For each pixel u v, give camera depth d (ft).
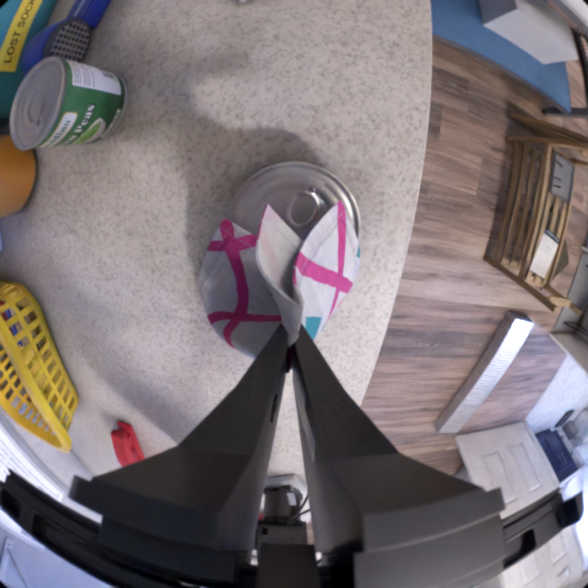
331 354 0.858
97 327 0.835
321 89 0.522
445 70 2.525
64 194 0.614
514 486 4.094
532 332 4.503
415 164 0.597
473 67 2.411
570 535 1.794
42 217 0.641
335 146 0.588
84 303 0.791
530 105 2.501
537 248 2.687
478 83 2.532
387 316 0.794
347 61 0.483
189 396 0.967
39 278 0.746
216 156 0.599
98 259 0.717
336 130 0.569
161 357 0.882
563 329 4.490
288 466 1.194
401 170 0.607
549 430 6.722
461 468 7.100
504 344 4.235
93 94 0.372
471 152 3.070
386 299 0.768
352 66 0.489
